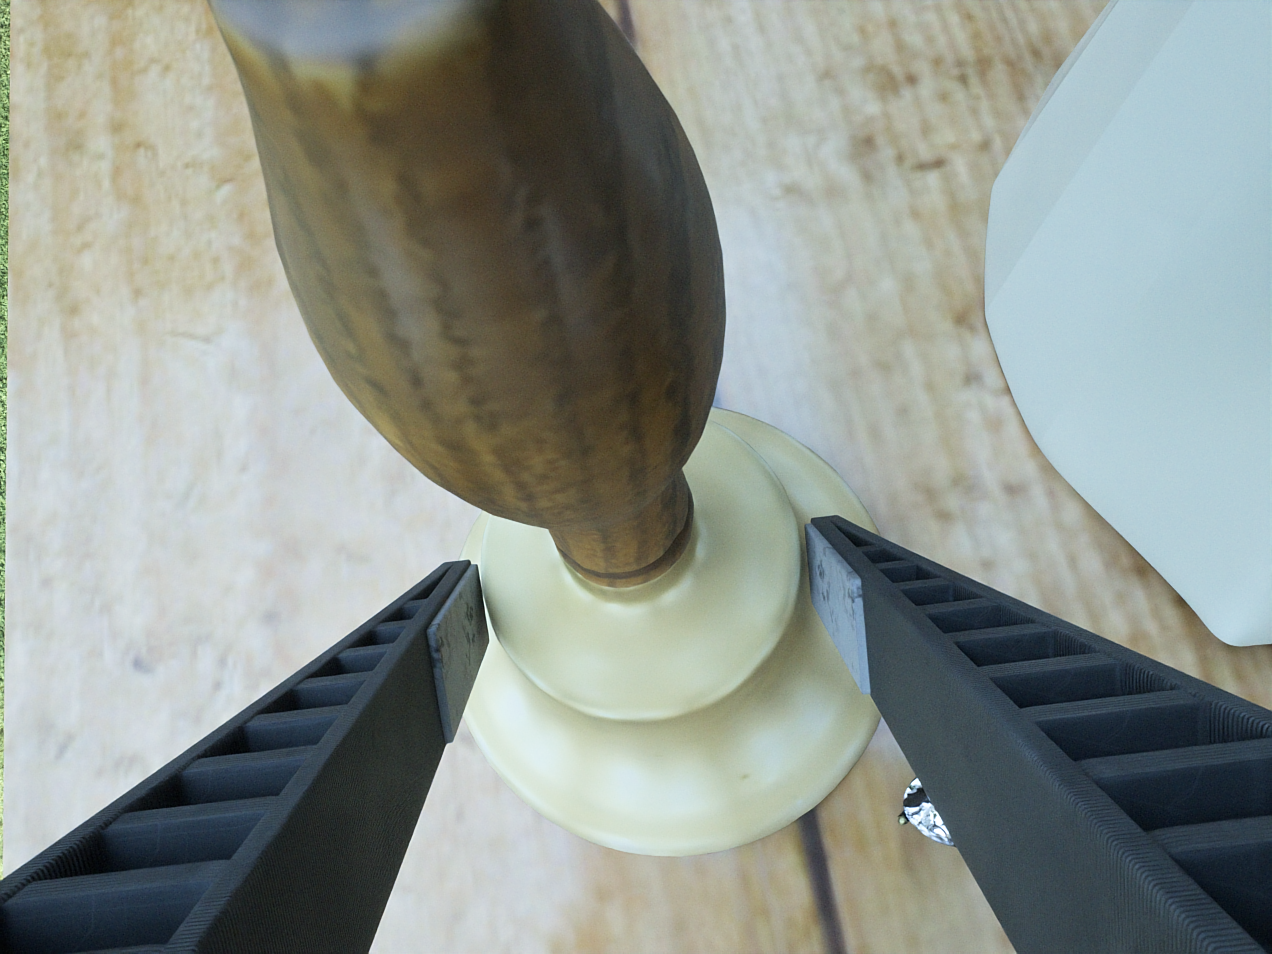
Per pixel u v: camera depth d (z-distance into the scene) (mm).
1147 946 50
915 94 214
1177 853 52
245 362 214
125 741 194
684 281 54
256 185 226
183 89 236
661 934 173
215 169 229
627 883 176
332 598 197
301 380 211
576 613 131
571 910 176
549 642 133
